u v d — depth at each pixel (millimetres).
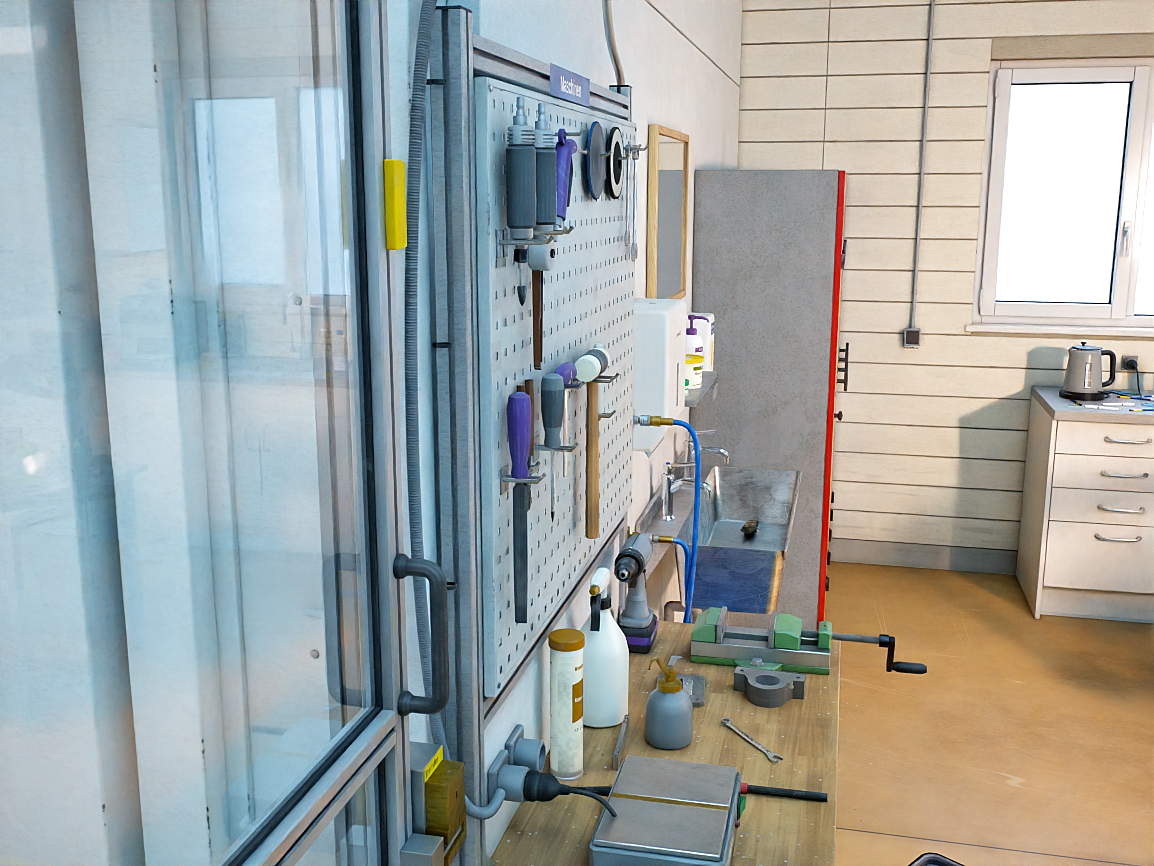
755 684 2068
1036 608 4798
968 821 3262
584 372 1767
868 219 5202
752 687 2066
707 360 3707
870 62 5069
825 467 3959
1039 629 4693
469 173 1333
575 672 1766
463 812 1365
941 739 3749
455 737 1459
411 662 1412
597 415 1831
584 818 1692
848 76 5102
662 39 3110
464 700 1445
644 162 2933
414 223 1259
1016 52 4935
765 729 1973
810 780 1802
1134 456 4589
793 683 2086
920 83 5038
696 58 3778
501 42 1714
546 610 1720
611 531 2189
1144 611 4761
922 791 3424
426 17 1245
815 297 3850
